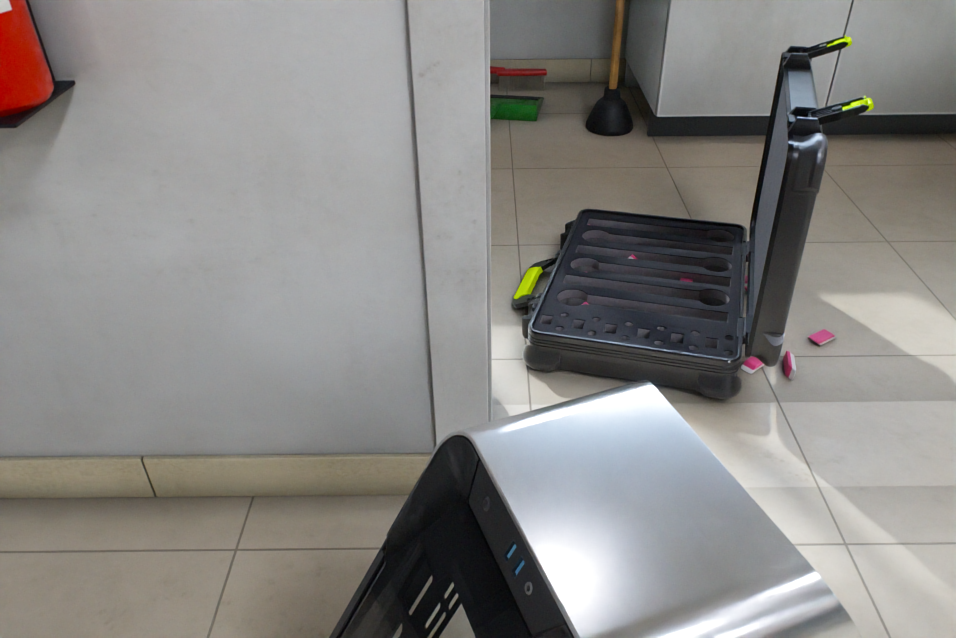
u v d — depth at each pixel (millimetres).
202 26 708
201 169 791
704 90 1995
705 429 1174
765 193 1379
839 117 992
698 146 2079
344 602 931
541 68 2502
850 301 1458
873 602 926
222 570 970
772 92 1999
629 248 1486
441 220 818
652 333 1249
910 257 1590
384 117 760
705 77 1975
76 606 929
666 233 1568
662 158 2015
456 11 694
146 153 780
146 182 799
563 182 1900
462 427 996
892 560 975
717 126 2123
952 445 1142
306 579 958
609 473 423
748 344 1147
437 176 788
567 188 1872
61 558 987
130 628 905
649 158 2016
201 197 810
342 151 780
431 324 899
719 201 1808
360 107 754
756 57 1946
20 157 782
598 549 381
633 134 2153
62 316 899
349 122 762
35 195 807
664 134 2136
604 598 358
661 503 405
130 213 820
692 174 1932
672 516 398
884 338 1361
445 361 931
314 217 824
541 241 1657
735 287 1358
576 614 351
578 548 382
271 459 1027
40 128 764
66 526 1030
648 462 429
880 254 1601
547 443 442
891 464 1111
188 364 942
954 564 970
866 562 973
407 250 849
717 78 1977
